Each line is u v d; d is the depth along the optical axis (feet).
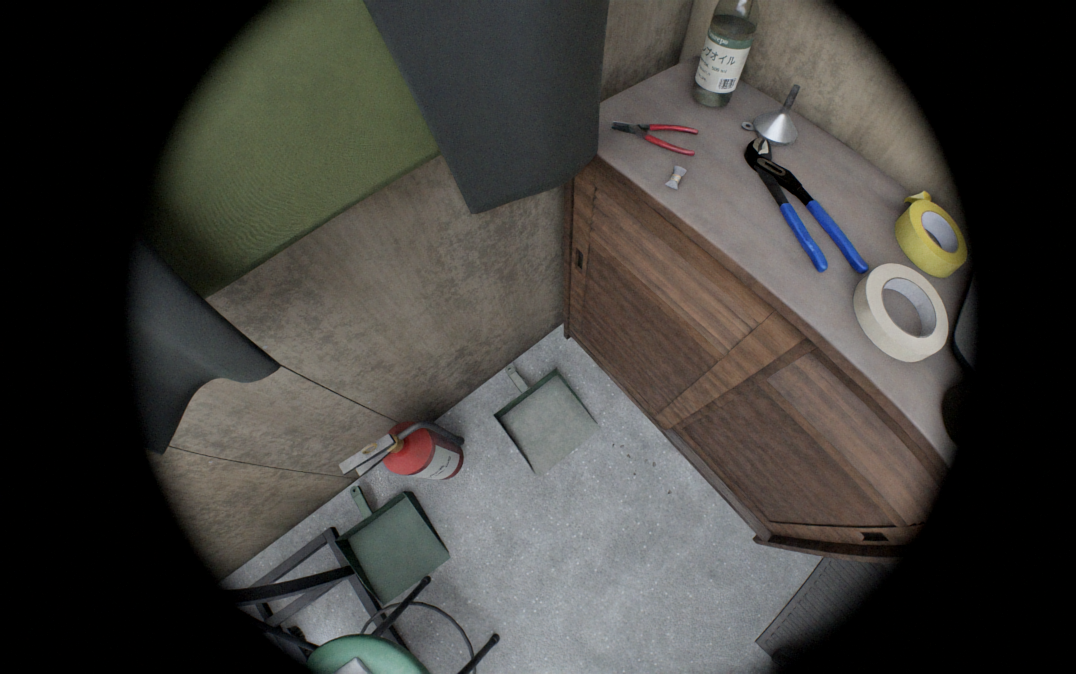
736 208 1.557
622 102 1.896
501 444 3.802
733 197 1.585
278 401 2.057
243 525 2.738
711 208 1.559
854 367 1.244
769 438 2.244
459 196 1.906
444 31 0.770
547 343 4.277
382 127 0.983
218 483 2.152
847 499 1.905
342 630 3.039
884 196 1.585
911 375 1.204
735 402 2.331
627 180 1.670
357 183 1.058
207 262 0.898
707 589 3.147
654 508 3.488
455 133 0.993
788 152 1.712
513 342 3.797
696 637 2.969
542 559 3.326
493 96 0.955
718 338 1.934
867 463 1.608
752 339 1.709
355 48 0.786
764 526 3.108
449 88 0.884
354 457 2.391
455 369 3.352
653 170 1.666
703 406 2.552
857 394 1.435
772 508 2.795
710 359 2.147
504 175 1.183
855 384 1.416
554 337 4.307
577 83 1.039
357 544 3.390
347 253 1.689
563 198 2.540
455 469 3.538
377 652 1.871
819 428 1.770
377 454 2.456
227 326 0.848
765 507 2.894
